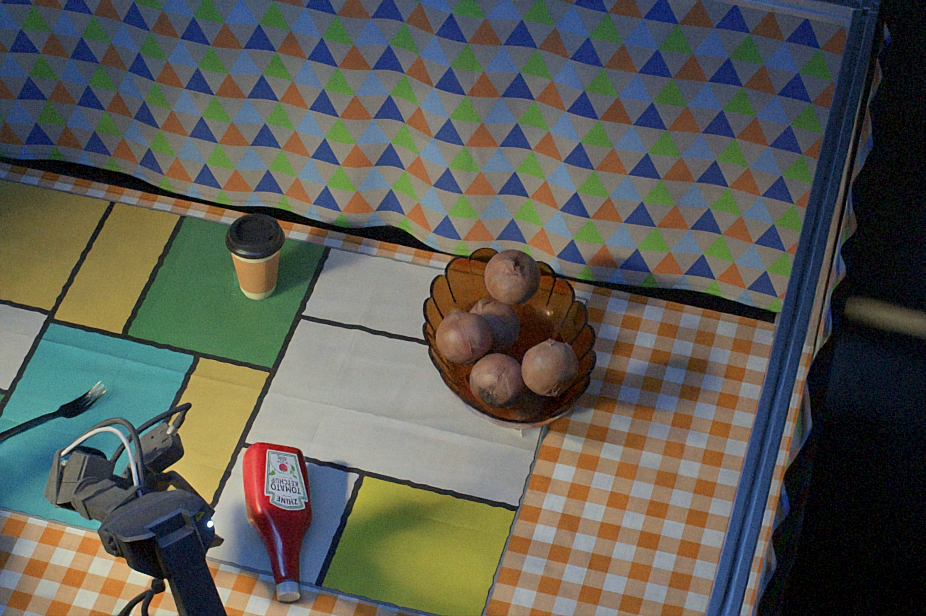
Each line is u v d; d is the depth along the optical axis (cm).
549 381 285.6
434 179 307.9
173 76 307.4
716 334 307.2
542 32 285.7
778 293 307.6
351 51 295.8
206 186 321.3
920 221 320.5
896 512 367.8
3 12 307.9
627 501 286.7
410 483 287.9
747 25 276.3
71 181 325.6
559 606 275.0
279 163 315.8
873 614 378.6
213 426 293.7
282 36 298.0
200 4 296.3
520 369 289.6
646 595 276.4
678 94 286.4
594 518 284.7
